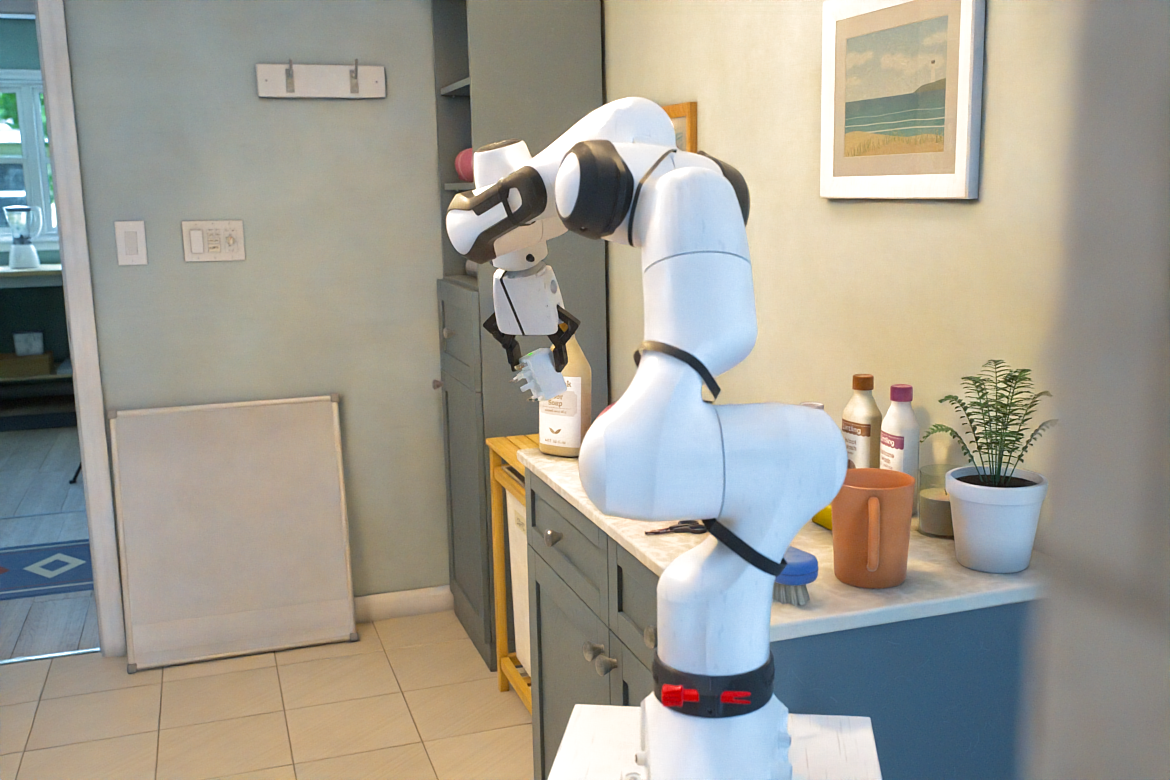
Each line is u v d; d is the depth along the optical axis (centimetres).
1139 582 13.0
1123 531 13.2
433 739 287.9
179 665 335.7
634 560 168.7
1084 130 13.3
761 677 110.7
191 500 337.1
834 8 196.2
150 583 332.8
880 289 193.0
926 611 140.4
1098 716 13.8
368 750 282.8
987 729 148.1
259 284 340.6
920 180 177.3
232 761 278.6
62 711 307.3
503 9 298.8
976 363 170.3
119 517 330.5
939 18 170.7
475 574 334.2
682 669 110.4
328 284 347.1
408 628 360.7
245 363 342.9
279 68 331.0
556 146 140.3
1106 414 13.3
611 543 178.0
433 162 351.4
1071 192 13.6
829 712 139.6
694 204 113.4
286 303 343.9
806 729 128.6
